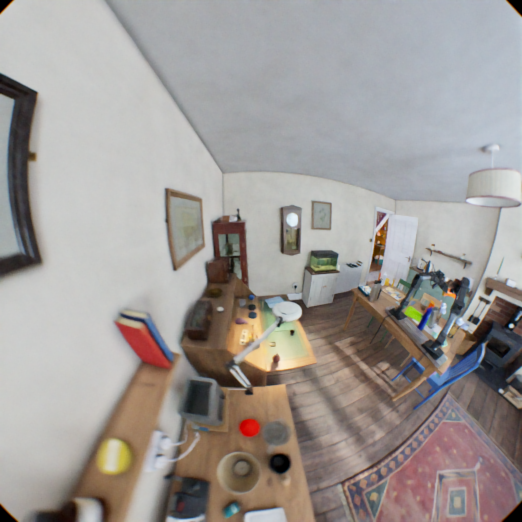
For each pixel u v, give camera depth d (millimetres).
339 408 669
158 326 447
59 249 84
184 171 701
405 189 1349
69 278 106
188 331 588
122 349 219
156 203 476
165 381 239
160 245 538
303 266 2566
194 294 930
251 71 240
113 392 118
